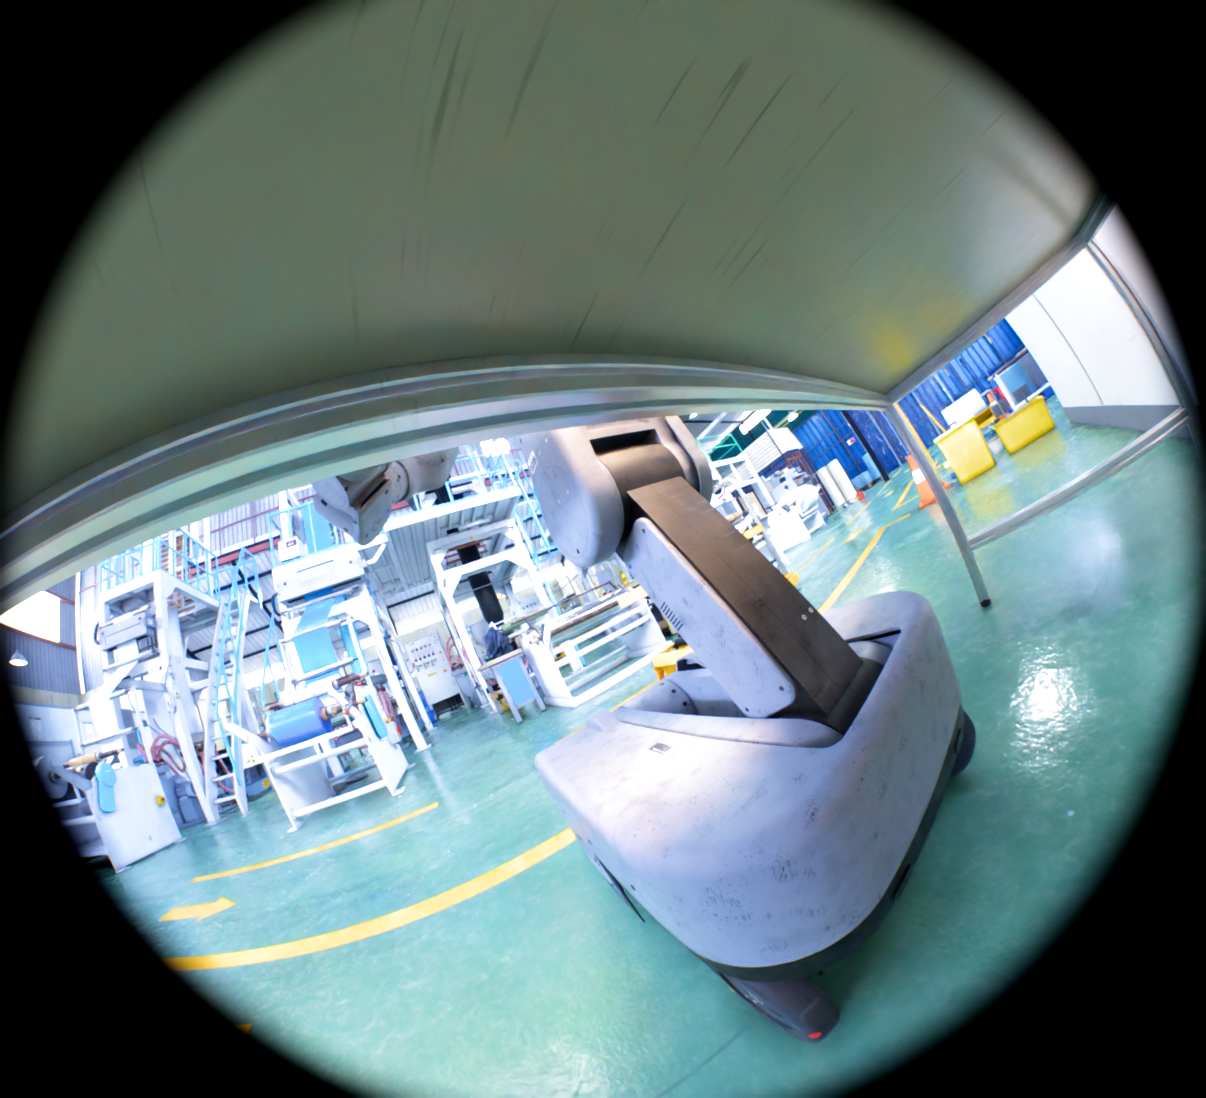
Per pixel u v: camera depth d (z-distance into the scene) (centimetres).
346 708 168.0
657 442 50.1
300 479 12.9
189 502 9.2
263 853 87.6
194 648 569.0
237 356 8.4
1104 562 28.5
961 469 186.4
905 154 8.8
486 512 478.7
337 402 12.8
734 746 28.8
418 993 23.6
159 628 190.4
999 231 15.6
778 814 16.7
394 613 1045.5
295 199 5.2
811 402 41.5
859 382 53.6
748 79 5.8
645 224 12.8
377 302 10.8
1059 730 19.2
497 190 8.9
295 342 9.9
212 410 9.2
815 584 230.7
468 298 13.1
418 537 452.6
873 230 16.0
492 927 43.9
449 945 38.3
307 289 8.4
